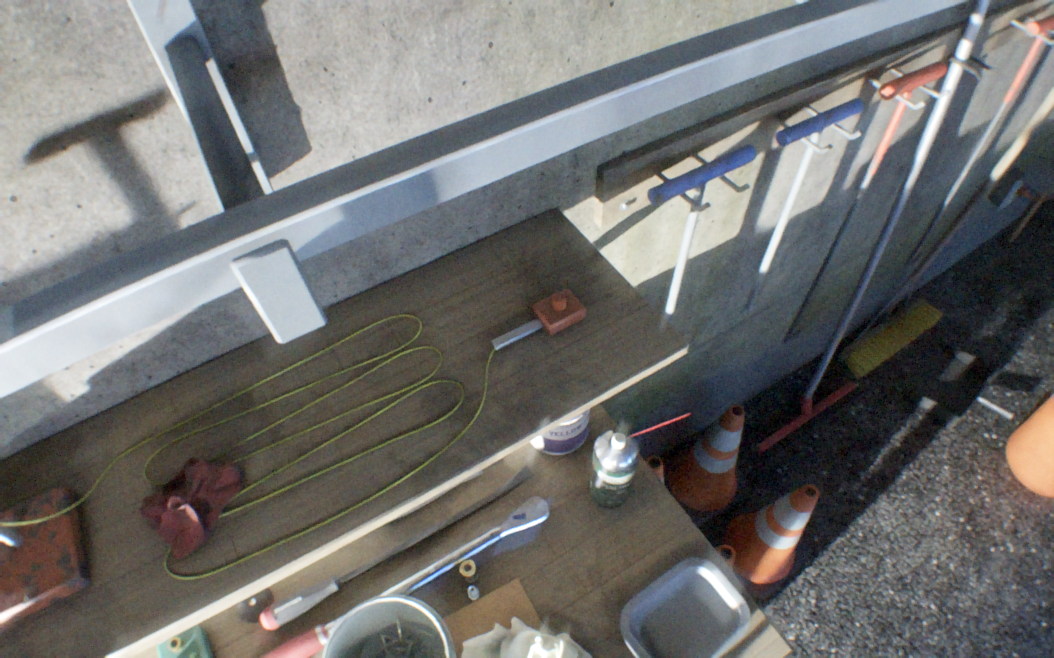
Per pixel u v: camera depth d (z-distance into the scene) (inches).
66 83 15.94
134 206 19.68
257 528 21.50
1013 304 87.99
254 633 33.06
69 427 24.36
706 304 50.55
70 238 19.11
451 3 20.79
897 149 49.73
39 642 18.86
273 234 9.80
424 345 26.24
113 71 16.48
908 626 61.75
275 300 9.84
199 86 14.45
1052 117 70.21
